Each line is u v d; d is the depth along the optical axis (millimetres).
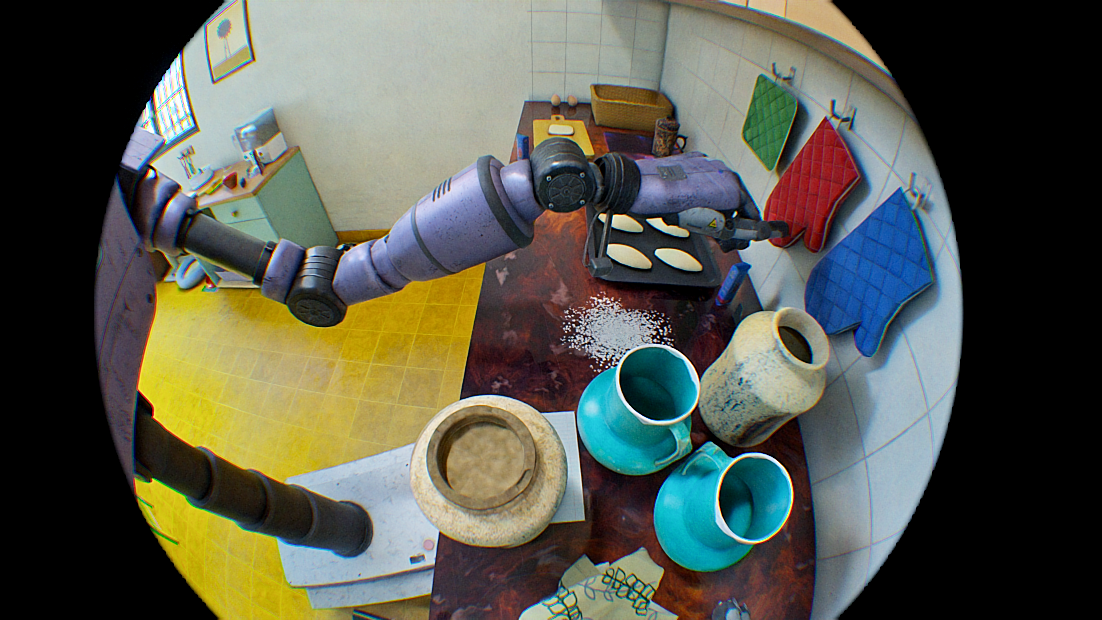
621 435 401
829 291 416
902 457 232
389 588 887
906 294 246
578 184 424
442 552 421
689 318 673
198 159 1593
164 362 1602
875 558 194
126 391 211
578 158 414
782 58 467
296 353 1685
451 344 1720
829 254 416
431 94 1465
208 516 1040
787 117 479
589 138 1193
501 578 398
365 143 1674
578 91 1423
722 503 406
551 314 686
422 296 1920
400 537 925
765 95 535
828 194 399
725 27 659
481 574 402
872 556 205
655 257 782
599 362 617
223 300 1959
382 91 1437
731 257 788
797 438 495
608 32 1175
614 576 379
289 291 508
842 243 382
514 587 390
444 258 477
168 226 341
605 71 1329
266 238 1589
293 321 1826
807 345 413
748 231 439
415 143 1685
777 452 485
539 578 398
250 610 774
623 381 513
